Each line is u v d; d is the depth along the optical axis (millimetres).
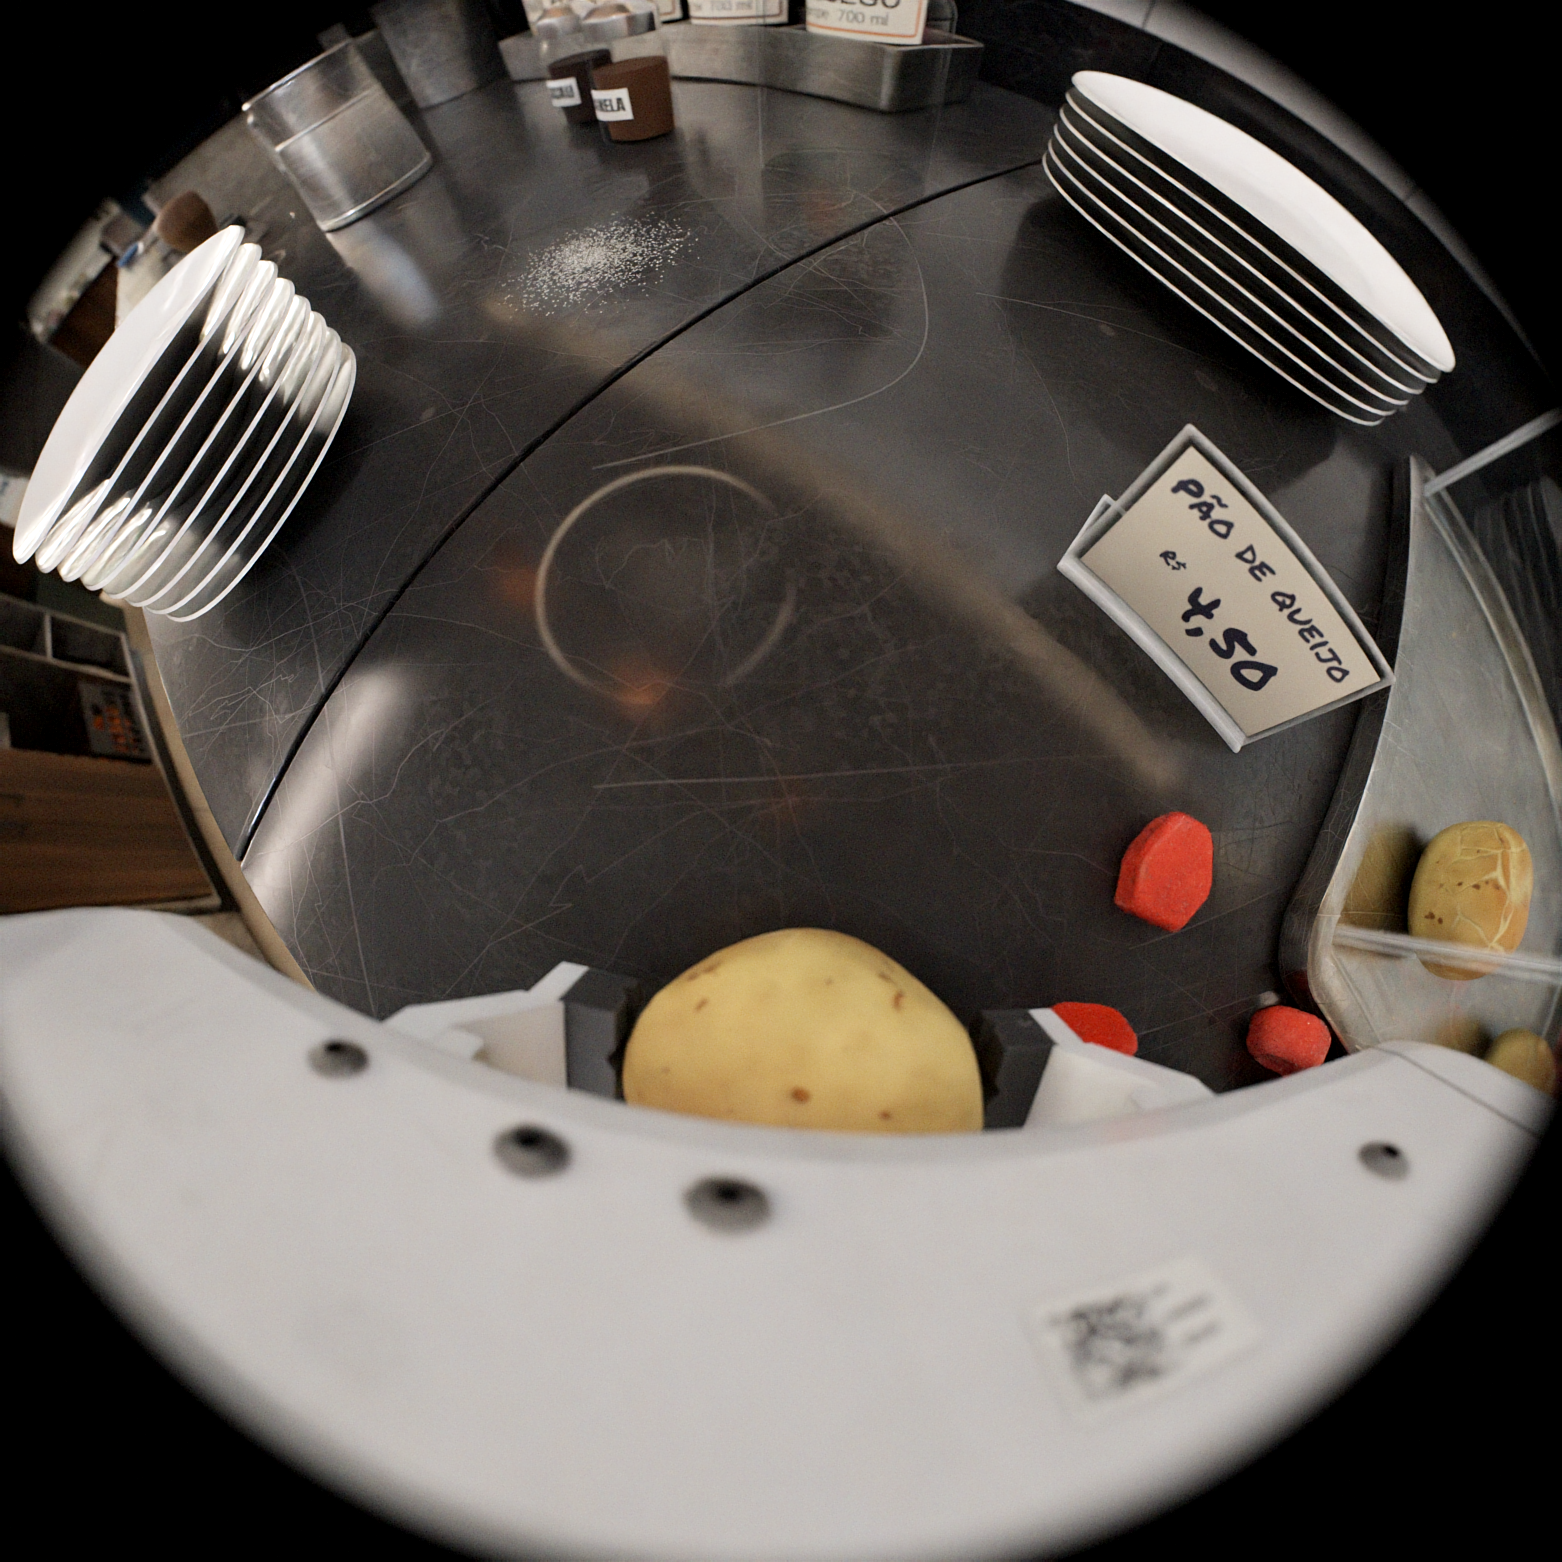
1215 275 94
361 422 126
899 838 108
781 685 112
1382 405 91
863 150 139
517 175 145
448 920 109
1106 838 107
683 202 134
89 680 819
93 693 805
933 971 105
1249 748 107
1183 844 93
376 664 116
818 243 129
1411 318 64
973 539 115
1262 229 63
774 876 108
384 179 137
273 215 174
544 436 123
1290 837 104
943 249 128
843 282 125
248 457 97
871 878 108
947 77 127
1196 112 75
